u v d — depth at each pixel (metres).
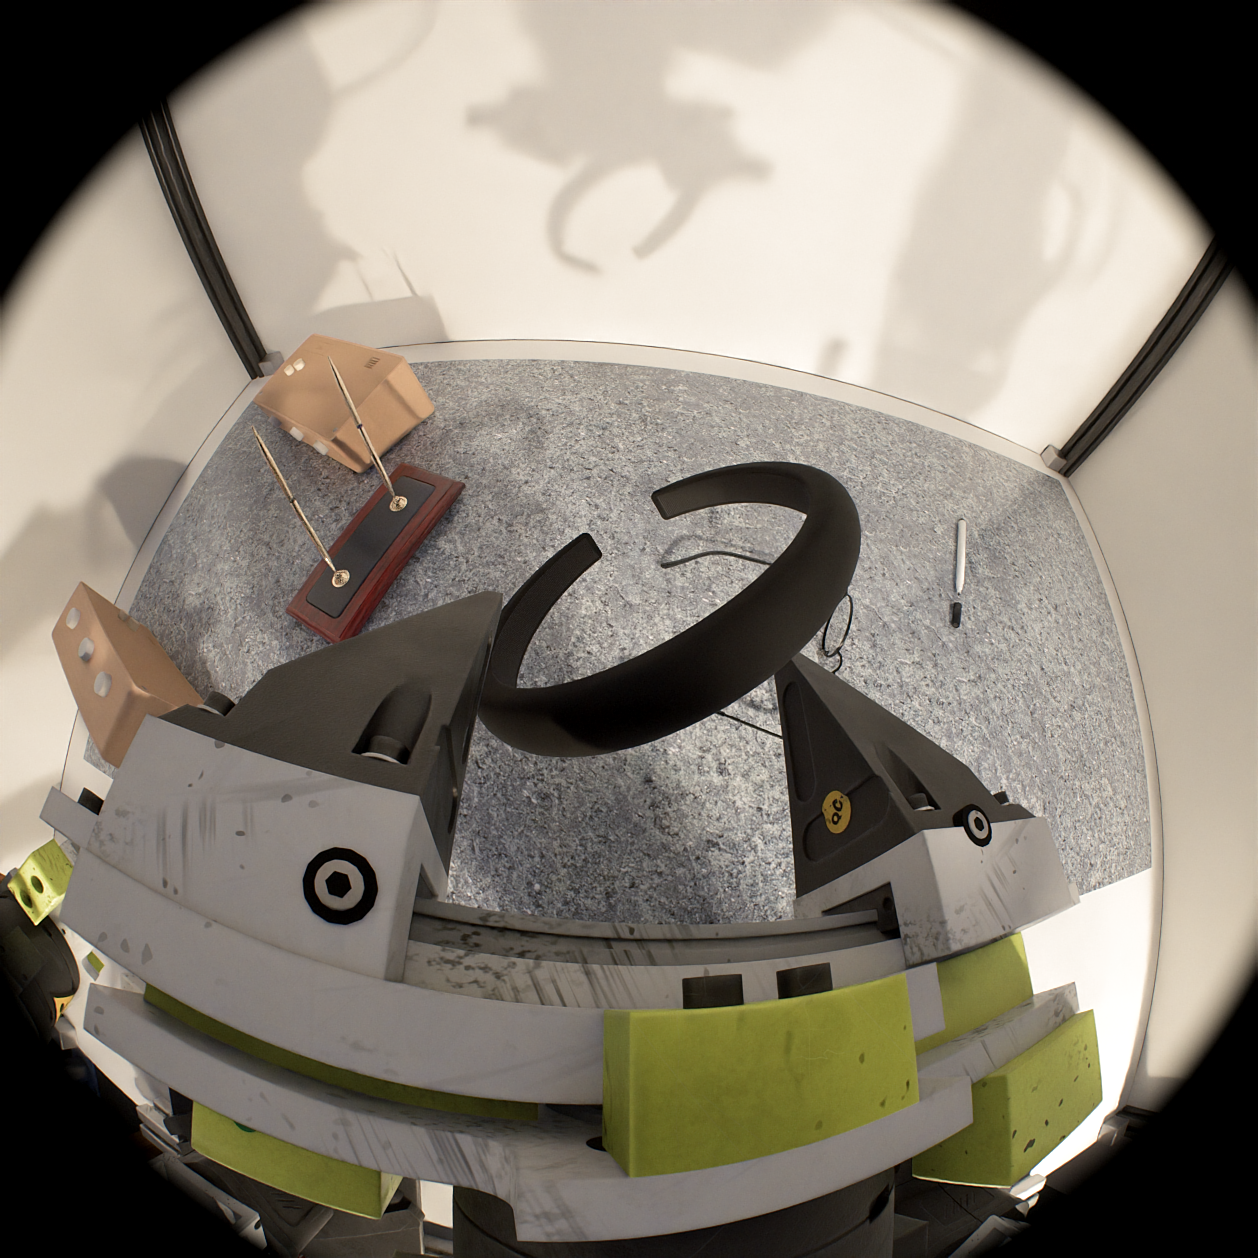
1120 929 0.232
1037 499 0.453
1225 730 0.208
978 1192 0.089
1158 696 0.321
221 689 0.303
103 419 0.254
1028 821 0.064
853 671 0.338
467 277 0.417
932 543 0.399
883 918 0.061
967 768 0.081
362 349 0.369
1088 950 0.229
